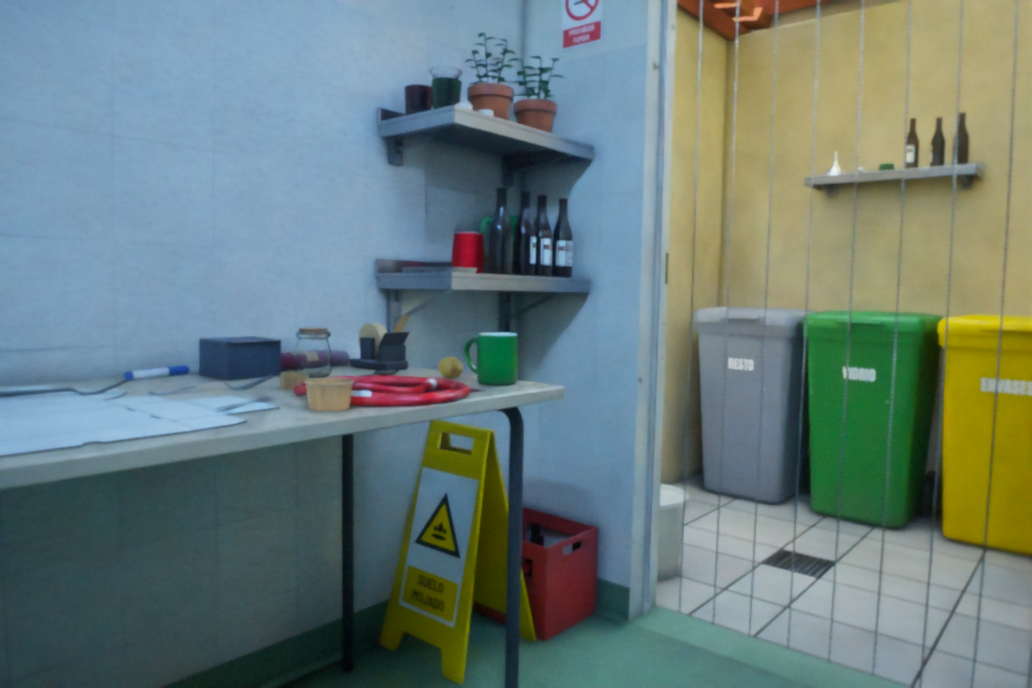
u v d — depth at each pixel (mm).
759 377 3175
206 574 1536
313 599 1750
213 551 1545
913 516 3073
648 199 1989
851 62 3357
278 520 1664
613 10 2003
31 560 1276
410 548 1879
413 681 1712
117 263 1362
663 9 1985
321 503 1752
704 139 3608
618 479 2056
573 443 2155
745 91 3700
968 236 3078
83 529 1342
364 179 1792
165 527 1462
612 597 2081
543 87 2174
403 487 1953
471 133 1870
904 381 2787
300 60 1633
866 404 2891
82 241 1312
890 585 2323
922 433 2950
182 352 1469
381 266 1835
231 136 1520
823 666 1811
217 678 1564
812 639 1948
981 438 2635
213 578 1548
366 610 1875
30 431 835
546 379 2212
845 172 3284
